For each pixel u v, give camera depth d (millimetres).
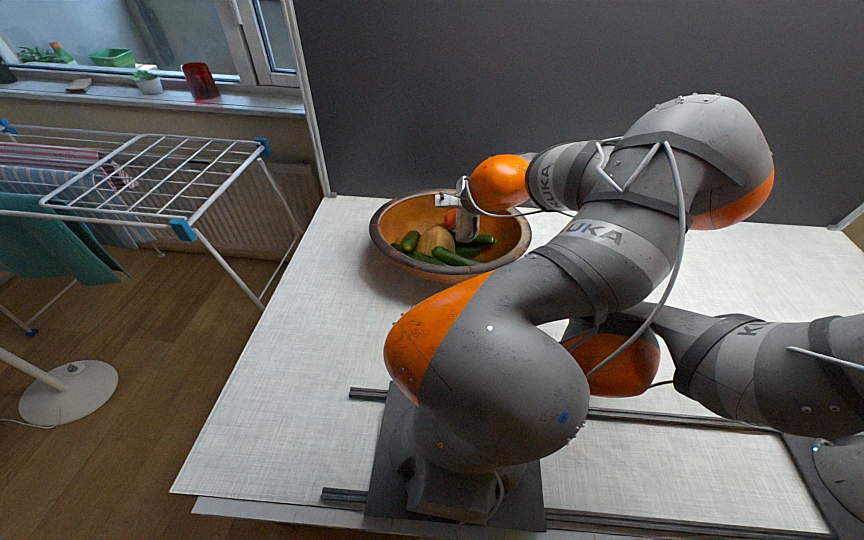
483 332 421
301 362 905
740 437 807
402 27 946
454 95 1069
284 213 1812
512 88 1042
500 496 573
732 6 861
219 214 1865
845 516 686
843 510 693
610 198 467
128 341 1817
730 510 710
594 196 493
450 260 1001
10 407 1579
